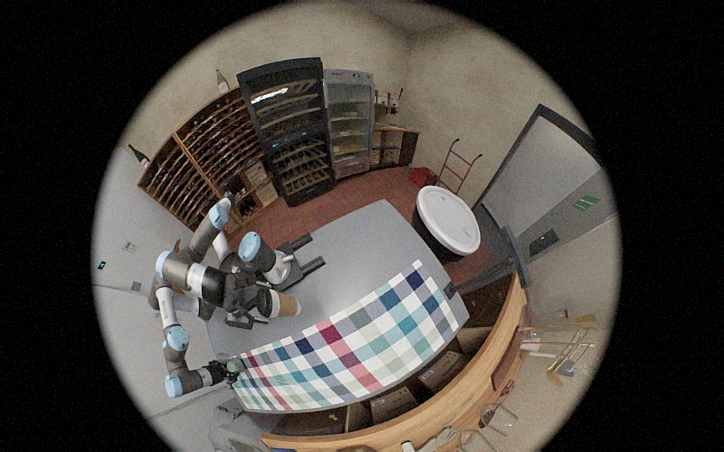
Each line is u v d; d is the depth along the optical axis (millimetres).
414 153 1693
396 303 453
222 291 138
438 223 639
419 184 1713
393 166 1950
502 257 573
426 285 474
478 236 591
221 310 398
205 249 134
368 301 458
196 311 157
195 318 390
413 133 1224
